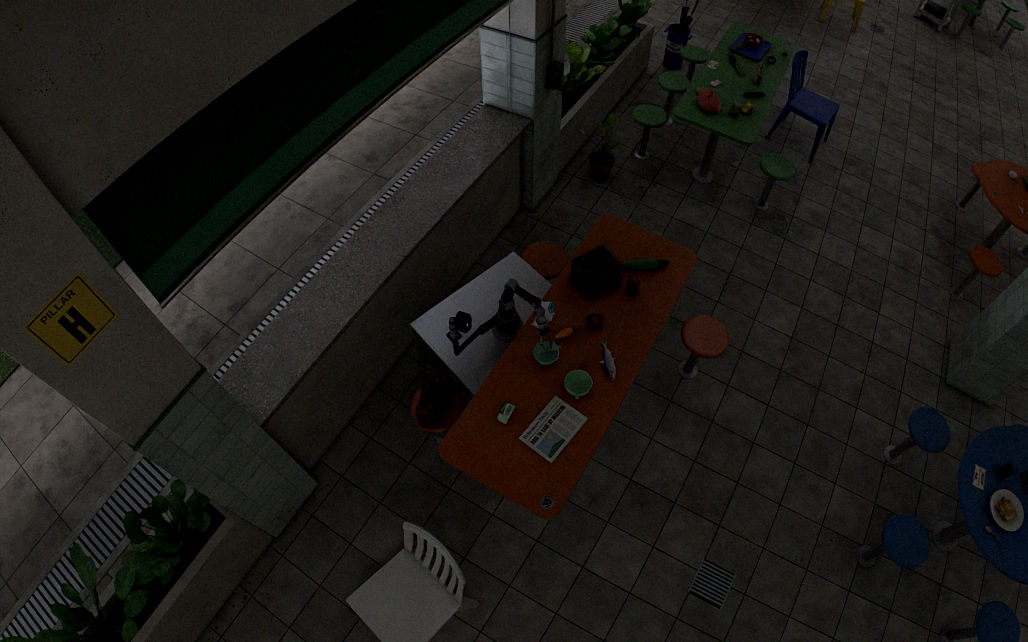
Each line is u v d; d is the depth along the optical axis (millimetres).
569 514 3201
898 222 4430
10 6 1022
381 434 3502
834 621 2756
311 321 2907
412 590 2578
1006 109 5501
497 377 2876
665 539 3094
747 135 3912
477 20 2872
